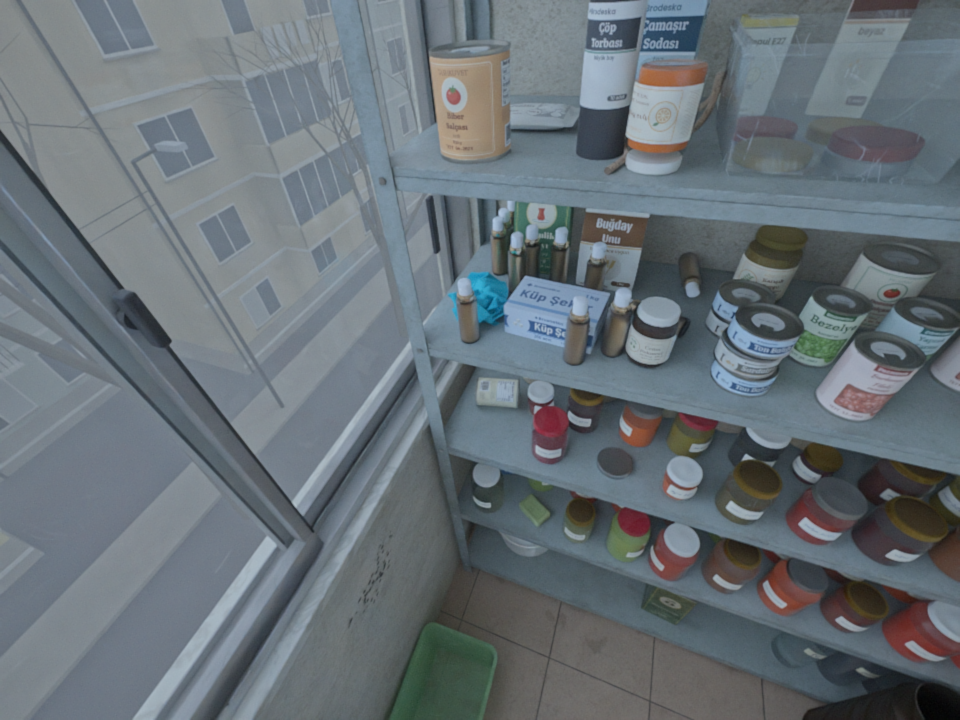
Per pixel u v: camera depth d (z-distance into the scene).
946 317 0.594
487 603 1.562
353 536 0.793
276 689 0.648
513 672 1.406
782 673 1.276
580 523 1.119
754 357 0.608
